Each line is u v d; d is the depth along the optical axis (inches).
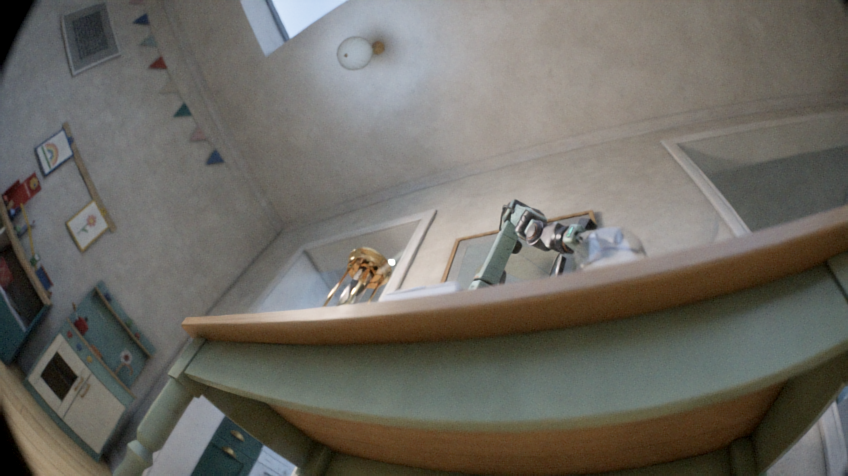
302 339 15.99
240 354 17.71
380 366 12.91
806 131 41.35
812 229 6.23
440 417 9.89
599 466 18.26
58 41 33.77
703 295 8.75
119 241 61.18
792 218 70.28
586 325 10.56
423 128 84.64
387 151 90.95
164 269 73.73
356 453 27.53
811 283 6.28
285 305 80.76
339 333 14.58
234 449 59.61
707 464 14.71
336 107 86.41
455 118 81.08
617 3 54.43
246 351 17.74
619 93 66.53
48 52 31.36
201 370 17.85
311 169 100.53
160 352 66.65
